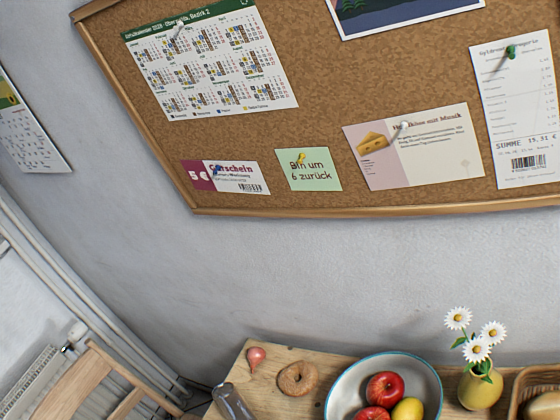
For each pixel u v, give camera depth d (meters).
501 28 0.330
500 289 0.500
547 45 0.310
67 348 1.227
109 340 1.379
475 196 0.437
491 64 0.351
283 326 0.873
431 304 0.593
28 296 1.252
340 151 0.507
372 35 0.406
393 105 0.435
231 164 0.622
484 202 0.430
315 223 0.621
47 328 1.273
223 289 0.898
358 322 0.722
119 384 1.423
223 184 0.658
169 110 0.623
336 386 0.660
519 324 0.515
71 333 1.253
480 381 0.485
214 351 1.199
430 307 0.598
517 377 0.481
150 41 0.564
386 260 0.588
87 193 0.953
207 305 0.996
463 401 0.513
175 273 0.970
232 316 0.966
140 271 1.073
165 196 0.786
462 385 0.527
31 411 1.056
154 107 0.638
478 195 0.434
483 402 0.484
